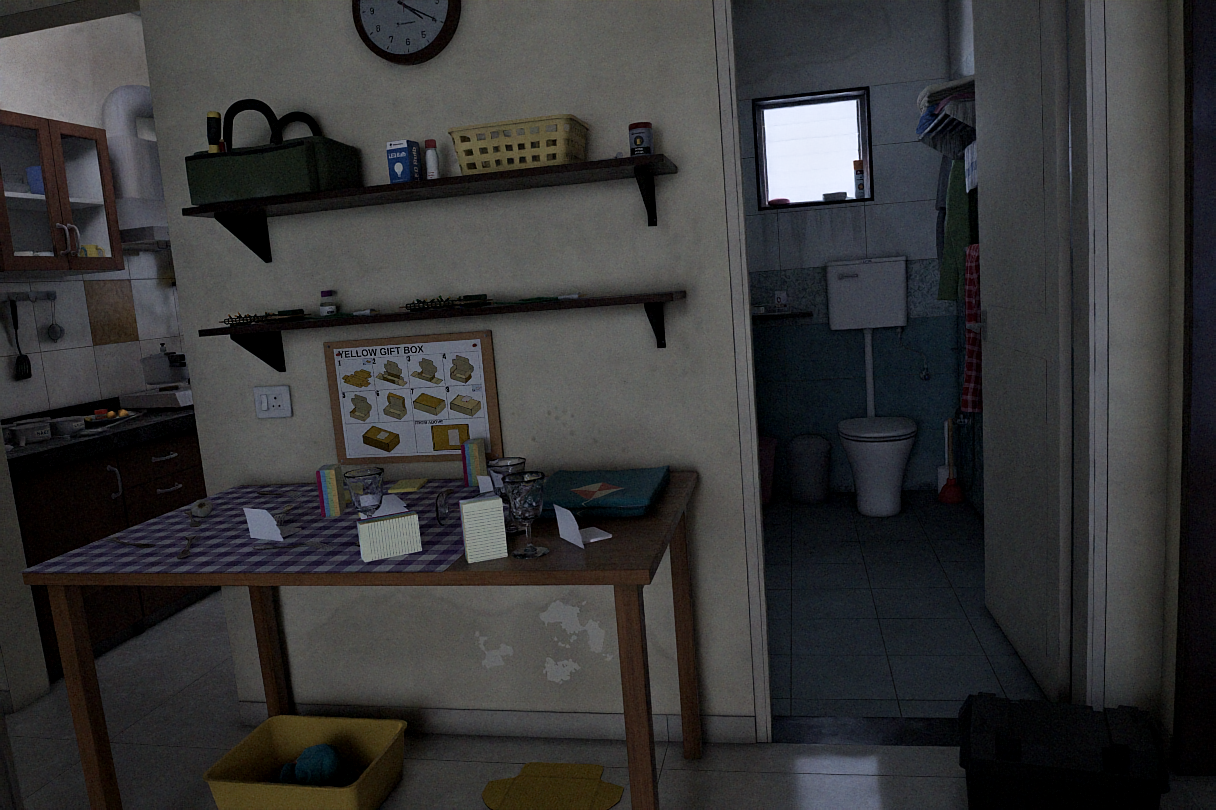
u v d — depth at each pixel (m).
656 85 2.092
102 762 1.830
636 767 1.570
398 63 2.187
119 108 3.967
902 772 2.111
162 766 2.401
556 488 1.958
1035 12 2.159
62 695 2.909
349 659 2.509
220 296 2.408
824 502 4.614
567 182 2.123
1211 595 1.911
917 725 2.322
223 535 1.915
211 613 3.626
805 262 4.641
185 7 2.296
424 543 1.735
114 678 3.024
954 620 2.978
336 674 2.526
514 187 2.138
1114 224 1.943
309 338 2.375
